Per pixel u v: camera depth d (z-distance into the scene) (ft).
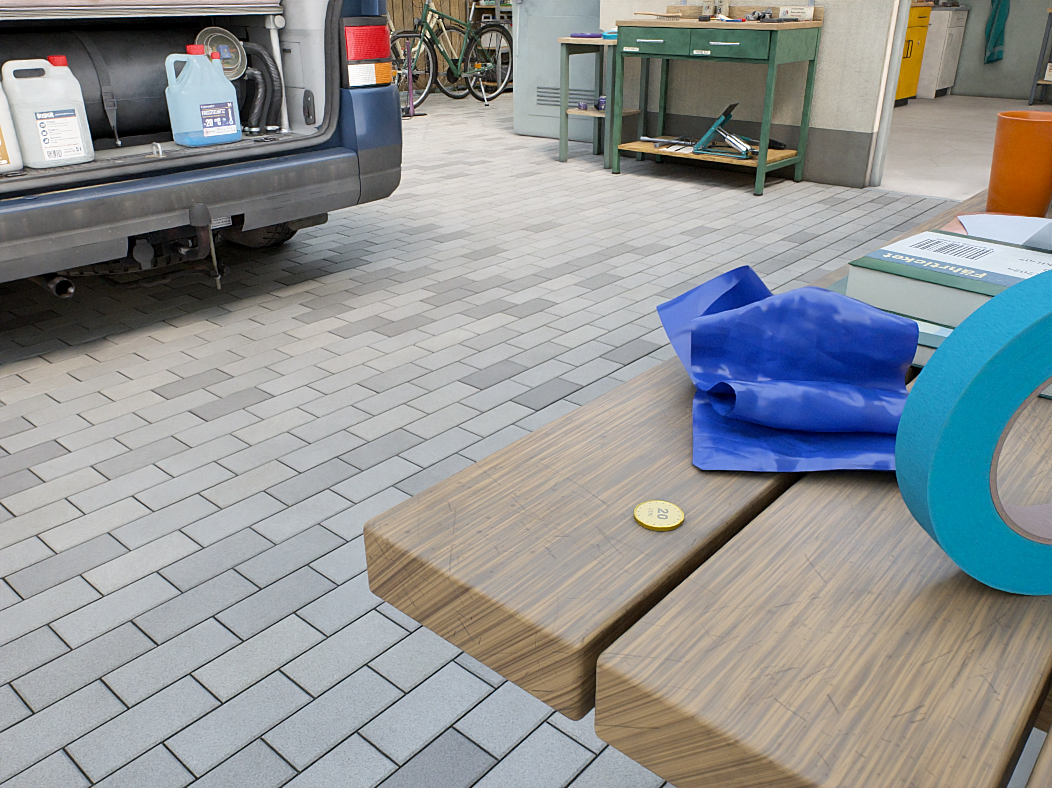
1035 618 1.063
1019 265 1.912
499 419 7.263
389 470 6.489
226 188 8.575
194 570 5.372
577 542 1.212
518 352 8.616
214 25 10.355
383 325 9.336
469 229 13.077
